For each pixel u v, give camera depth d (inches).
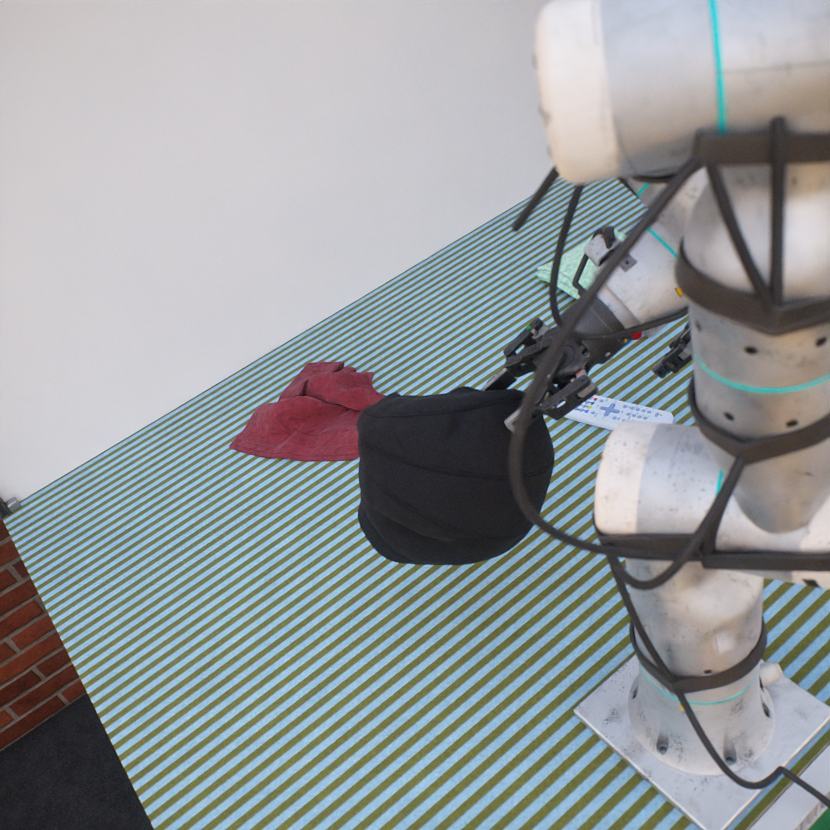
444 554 38.39
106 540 58.09
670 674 32.38
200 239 63.43
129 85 55.97
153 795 42.47
